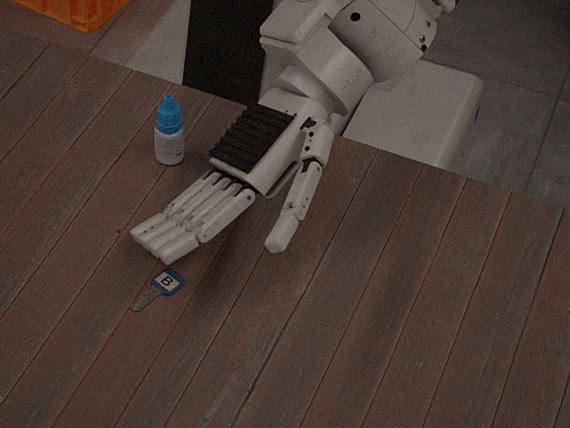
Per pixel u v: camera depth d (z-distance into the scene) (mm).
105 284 884
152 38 1727
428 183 978
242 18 1276
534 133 2193
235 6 1271
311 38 855
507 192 977
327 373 840
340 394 828
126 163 973
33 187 948
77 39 2302
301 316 874
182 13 1773
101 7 2309
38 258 897
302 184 807
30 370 826
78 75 1046
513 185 2094
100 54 2275
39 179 955
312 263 910
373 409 821
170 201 947
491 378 845
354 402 824
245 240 922
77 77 1044
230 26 1286
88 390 818
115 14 2364
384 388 834
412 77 1702
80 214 931
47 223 922
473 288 903
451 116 1648
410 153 1591
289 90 901
